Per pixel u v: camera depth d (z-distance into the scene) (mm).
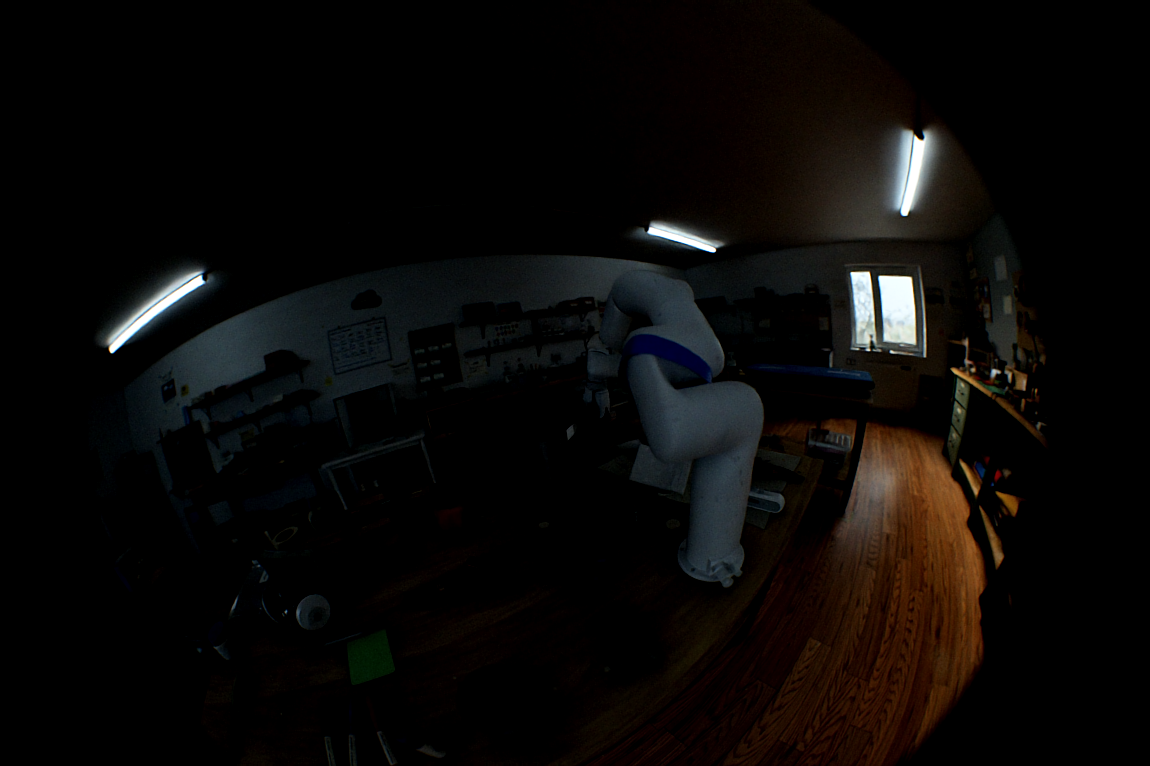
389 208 1226
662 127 864
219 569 989
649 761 390
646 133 931
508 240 2379
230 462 1236
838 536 1043
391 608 369
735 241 2742
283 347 1712
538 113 755
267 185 451
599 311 3562
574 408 763
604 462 879
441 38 224
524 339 3083
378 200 1091
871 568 714
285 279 1371
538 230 2263
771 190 1326
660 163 1231
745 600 302
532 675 260
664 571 411
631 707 197
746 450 311
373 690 200
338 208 970
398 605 379
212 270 593
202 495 886
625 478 753
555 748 154
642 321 3989
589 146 1064
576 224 2237
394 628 325
